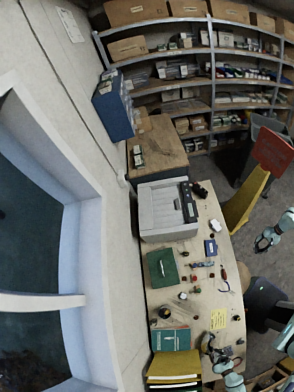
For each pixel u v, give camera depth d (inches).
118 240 27.13
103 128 31.70
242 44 34.94
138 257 37.39
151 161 45.21
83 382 7.74
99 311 15.08
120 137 35.52
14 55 6.27
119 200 33.22
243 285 34.69
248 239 56.99
